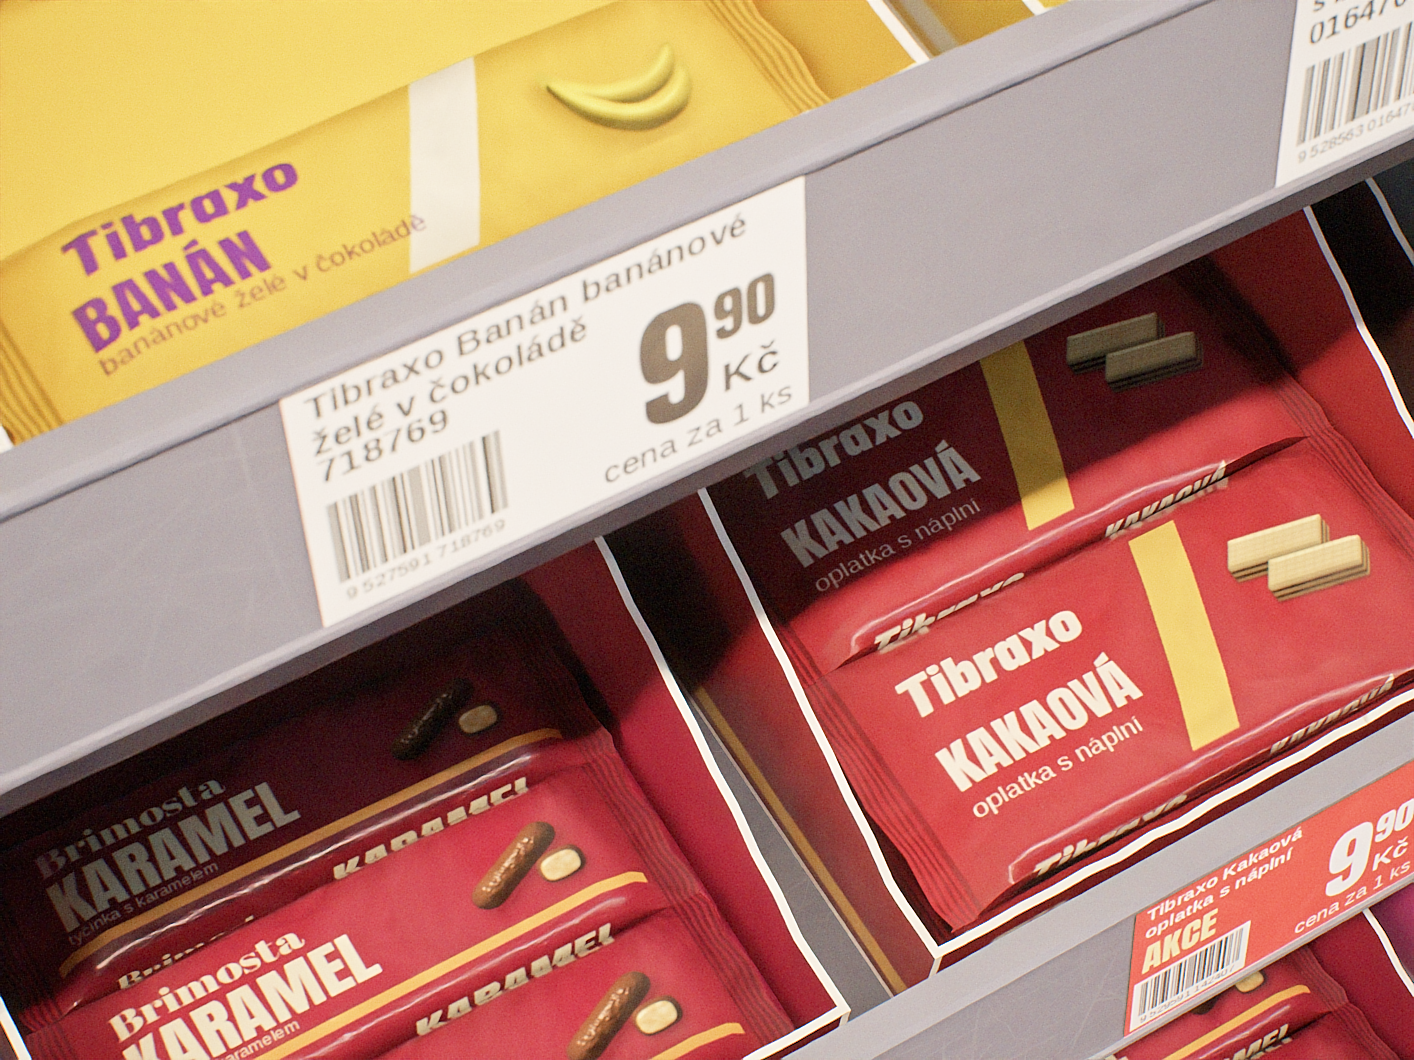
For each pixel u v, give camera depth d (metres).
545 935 0.530
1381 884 0.571
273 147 0.378
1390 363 0.611
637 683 0.544
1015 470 0.572
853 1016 0.549
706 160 0.361
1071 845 0.535
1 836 0.551
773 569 0.560
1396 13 0.407
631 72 0.388
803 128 0.364
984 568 0.563
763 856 0.565
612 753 0.559
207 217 0.369
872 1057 0.504
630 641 0.538
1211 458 0.581
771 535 0.561
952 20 0.412
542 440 0.366
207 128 0.402
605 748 0.559
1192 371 0.588
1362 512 0.576
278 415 0.340
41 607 0.338
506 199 0.376
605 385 0.366
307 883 0.536
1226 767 0.547
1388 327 0.607
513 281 0.347
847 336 0.386
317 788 0.539
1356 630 0.560
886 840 0.555
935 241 0.384
